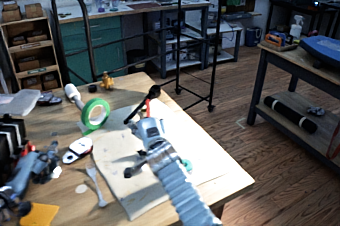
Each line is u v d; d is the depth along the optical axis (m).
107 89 1.266
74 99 1.124
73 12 2.521
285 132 2.089
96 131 0.988
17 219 0.656
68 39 2.426
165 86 3.095
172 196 0.490
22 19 2.336
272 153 2.145
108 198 0.731
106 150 0.901
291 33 2.161
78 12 2.515
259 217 1.629
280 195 1.777
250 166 2.020
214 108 2.713
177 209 0.468
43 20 2.742
